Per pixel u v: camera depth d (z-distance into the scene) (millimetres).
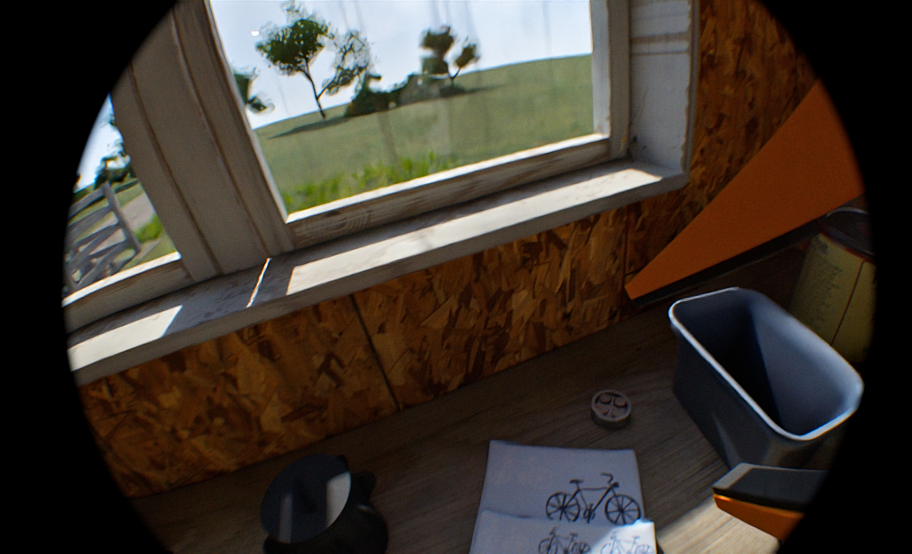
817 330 448
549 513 366
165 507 425
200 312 383
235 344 398
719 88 470
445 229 463
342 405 493
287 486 321
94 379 336
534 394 515
